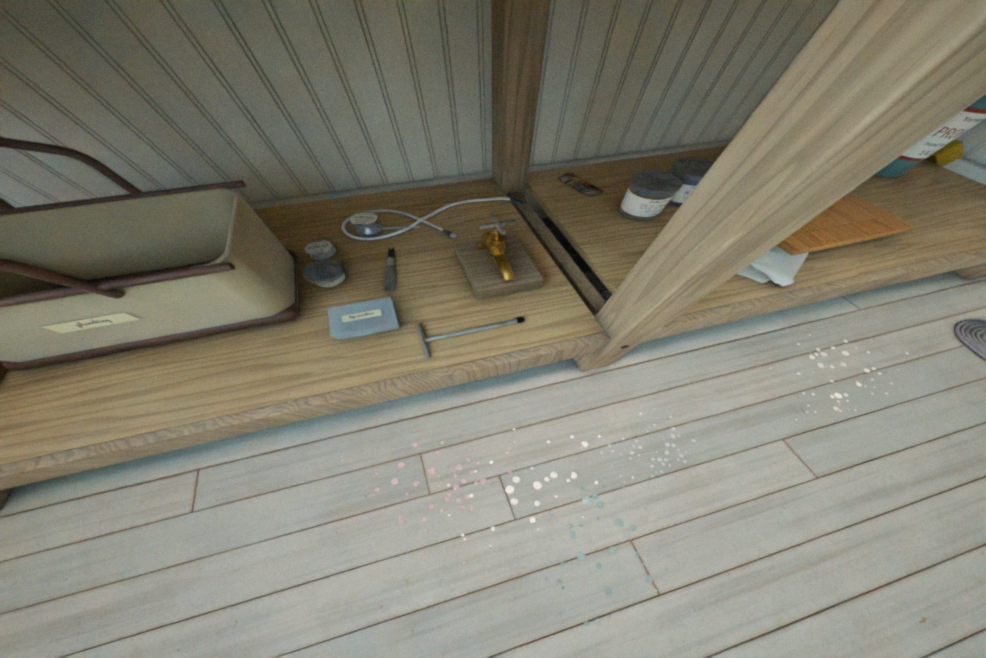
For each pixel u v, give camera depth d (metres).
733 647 0.413
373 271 0.562
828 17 0.153
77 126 0.506
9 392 0.425
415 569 0.460
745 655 0.408
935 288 0.789
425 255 0.587
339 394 0.424
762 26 0.624
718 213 0.242
